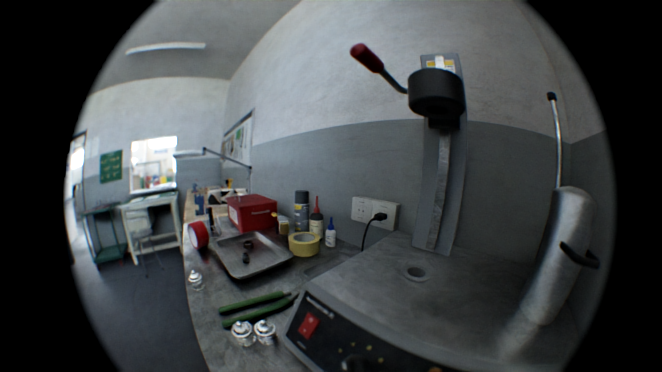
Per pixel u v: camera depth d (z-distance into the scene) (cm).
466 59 29.4
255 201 78.1
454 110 19.0
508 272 22.9
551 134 17.4
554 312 6.1
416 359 11.9
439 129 30.0
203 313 24.7
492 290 19.3
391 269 28.9
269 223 79.5
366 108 57.5
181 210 196.9
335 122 68.3
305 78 77.1
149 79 83.0
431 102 18.7
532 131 22.4
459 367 8.9
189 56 96.4
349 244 69.6
